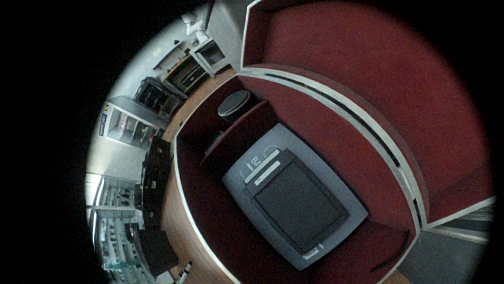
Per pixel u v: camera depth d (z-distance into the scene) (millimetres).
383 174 103
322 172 224
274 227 214
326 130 146
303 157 231
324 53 62
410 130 66
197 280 393
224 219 180
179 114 639
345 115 99
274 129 245
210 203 173
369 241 183
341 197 215
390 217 137
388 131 76
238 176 246
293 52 83
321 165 225
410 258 115
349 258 191
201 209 141
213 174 252
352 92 98
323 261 263
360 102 84
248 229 224
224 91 168
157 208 448
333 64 77
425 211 59
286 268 205
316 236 206
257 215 233
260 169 227
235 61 188
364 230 237
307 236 208
